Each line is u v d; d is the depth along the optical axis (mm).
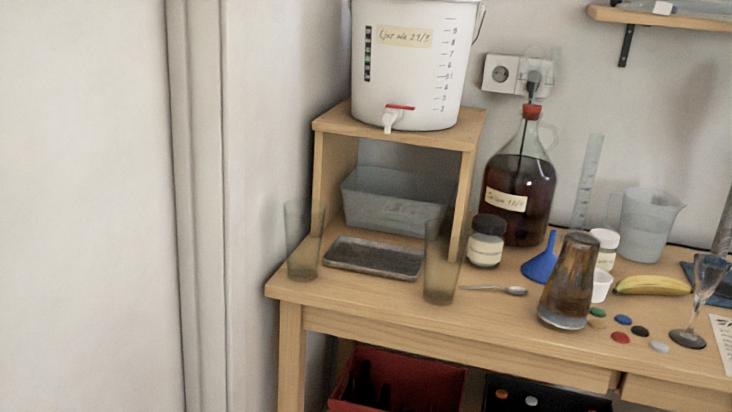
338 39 1424
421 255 1307
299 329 1208
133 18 795
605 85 1410
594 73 1408
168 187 946
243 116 959
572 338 1055
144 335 948
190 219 972
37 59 648
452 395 1585
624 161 1458
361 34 1202
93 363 831
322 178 1319
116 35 767
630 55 1375
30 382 717
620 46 1374
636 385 1063
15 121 633
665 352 1033
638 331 1079
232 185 961
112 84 775
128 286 883
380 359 1606
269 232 1187
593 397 1479
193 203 971
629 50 1372
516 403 1542
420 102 1203
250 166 1047
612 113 1428
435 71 1183
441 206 1591
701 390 1034
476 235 1295
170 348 1036
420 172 1605
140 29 813
